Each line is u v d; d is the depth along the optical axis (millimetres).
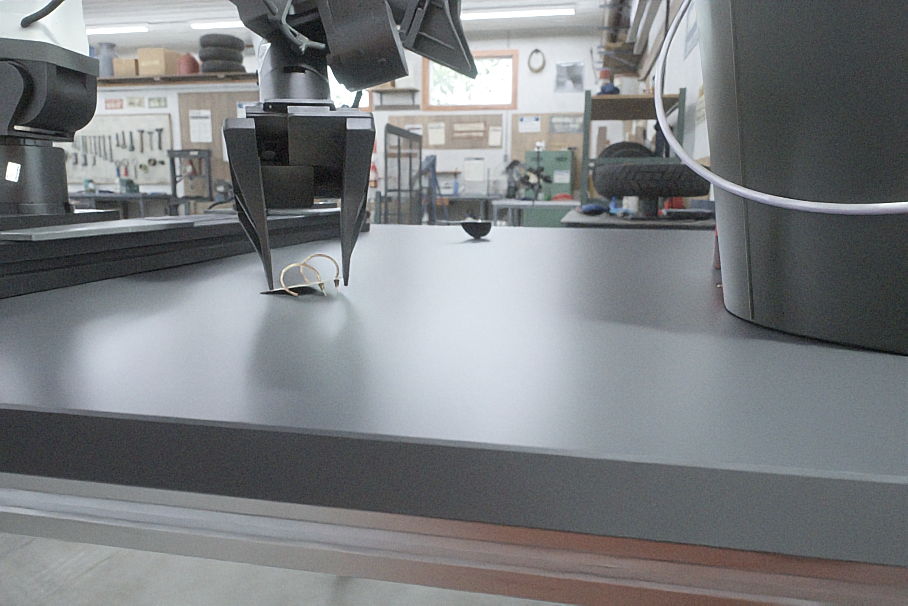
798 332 346
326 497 211
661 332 356
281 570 1613
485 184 11068
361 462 206
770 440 201
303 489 212
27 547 1708
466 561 217
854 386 259
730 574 207
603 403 236
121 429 222
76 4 535
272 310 412
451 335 345
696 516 188
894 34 276
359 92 552
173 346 316
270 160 493
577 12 9496
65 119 545
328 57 503
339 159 478
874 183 297
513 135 10818
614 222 2094
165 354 301
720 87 371
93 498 250
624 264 691
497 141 10885
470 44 10714
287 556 229
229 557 234
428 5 769
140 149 8915
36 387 249
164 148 8895
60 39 521
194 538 236
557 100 10582
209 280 546
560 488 194
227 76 8412
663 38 4753
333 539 230
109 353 302
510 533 211
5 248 445
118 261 556
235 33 10927
